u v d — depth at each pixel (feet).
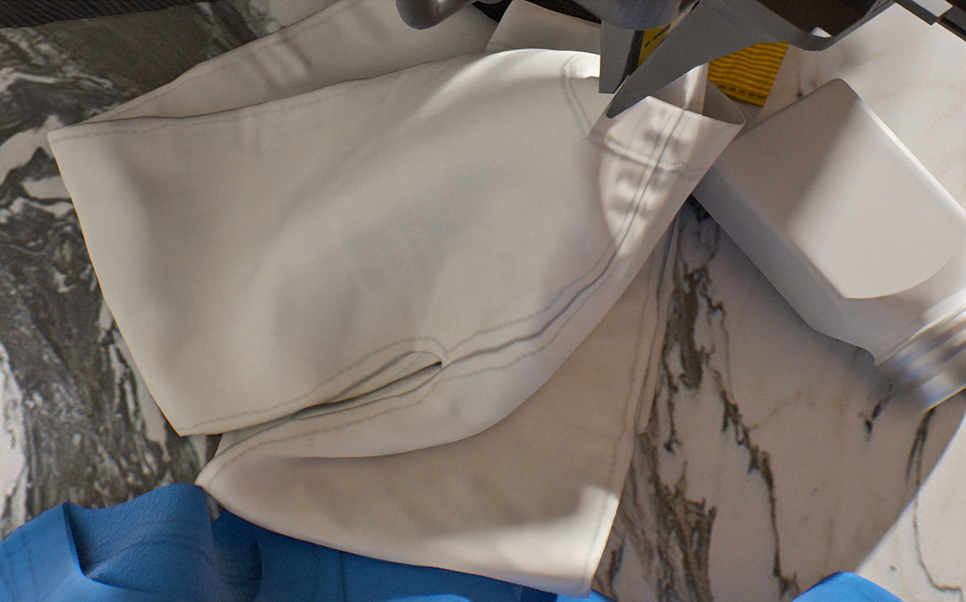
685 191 2.381
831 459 2.500
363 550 2.378
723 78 2.638
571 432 2.474
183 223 2.564
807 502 2.484
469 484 2.431
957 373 2.405
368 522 2.393
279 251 2.453
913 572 2.459
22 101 2.635
